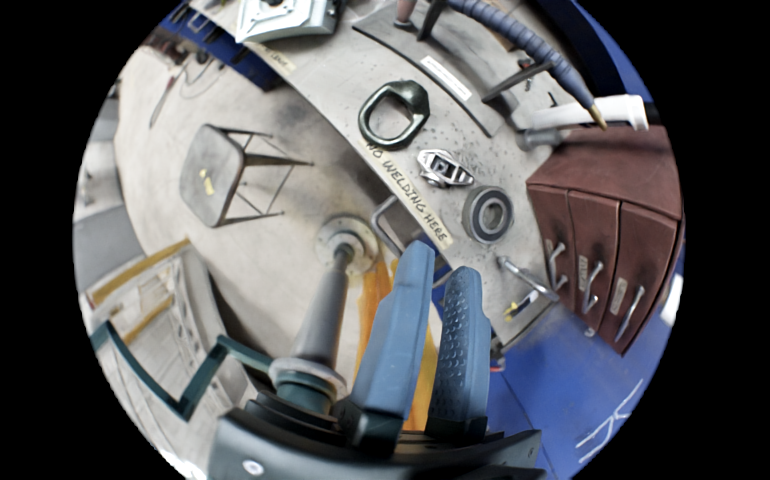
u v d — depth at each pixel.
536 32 0.106
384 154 0.189
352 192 1.080
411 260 0.076
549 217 0.182
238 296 1.260
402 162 0.193
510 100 0.160
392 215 1.133
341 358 1.497
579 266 0.153
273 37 0.115
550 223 0.186
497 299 0.259
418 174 0.197
